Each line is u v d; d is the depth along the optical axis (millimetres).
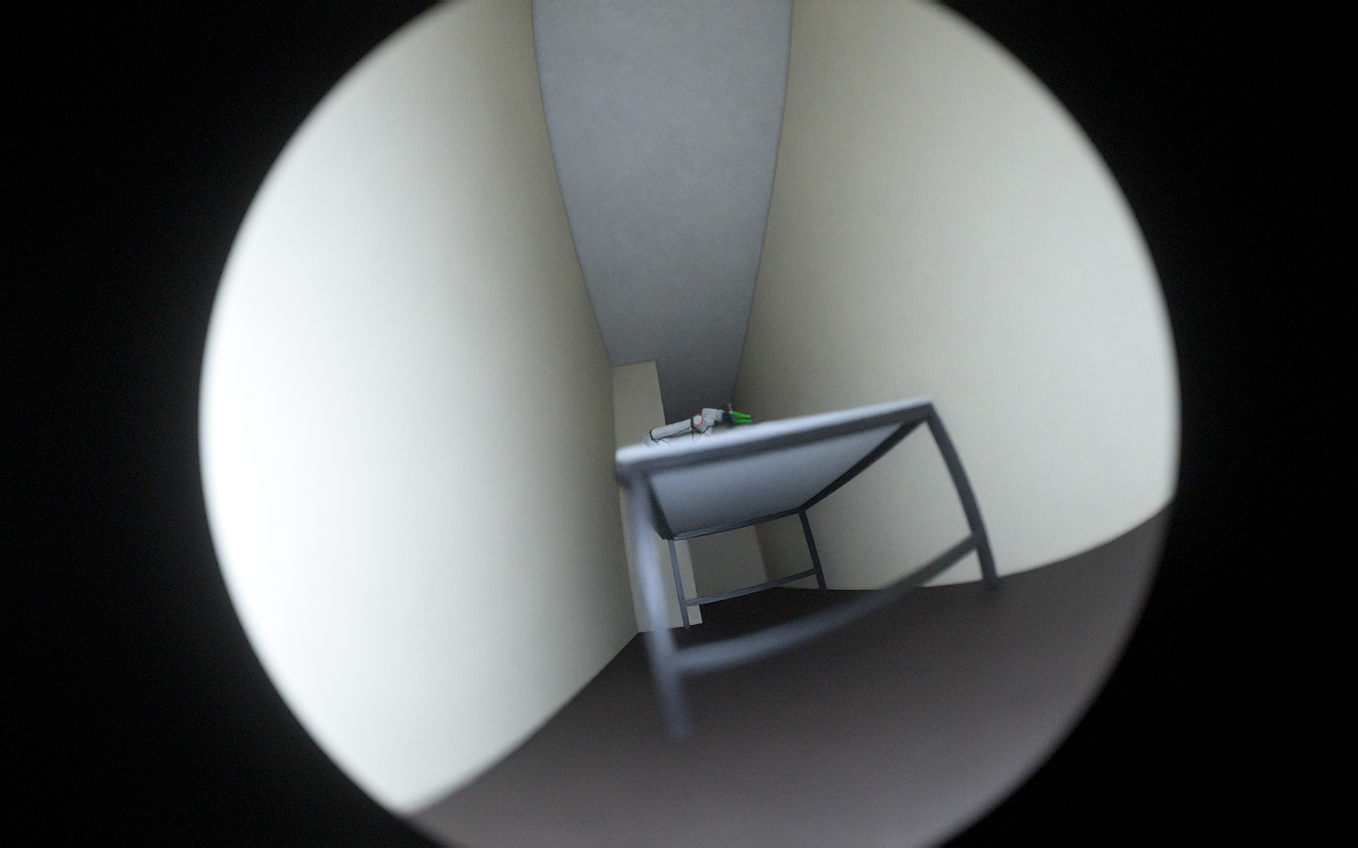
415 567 328
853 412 852
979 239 511
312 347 159
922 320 902
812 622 569
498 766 211
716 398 4237
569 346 1639
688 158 1483
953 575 807
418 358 426
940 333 826
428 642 280
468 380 618
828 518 1957
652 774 277
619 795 205
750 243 2185
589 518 1507
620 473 810
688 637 1565
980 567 604
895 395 1162
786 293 2044
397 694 149
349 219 165
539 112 893
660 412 2937
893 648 572
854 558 1623
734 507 1662
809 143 1129
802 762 248
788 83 951
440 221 436
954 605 612
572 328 1744
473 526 544
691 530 2138
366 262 242
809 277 1675
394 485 330
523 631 596
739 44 710
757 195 1793
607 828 114
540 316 1187
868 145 765
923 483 1029
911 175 653
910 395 1063
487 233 679
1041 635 168
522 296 989
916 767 115
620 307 2558
